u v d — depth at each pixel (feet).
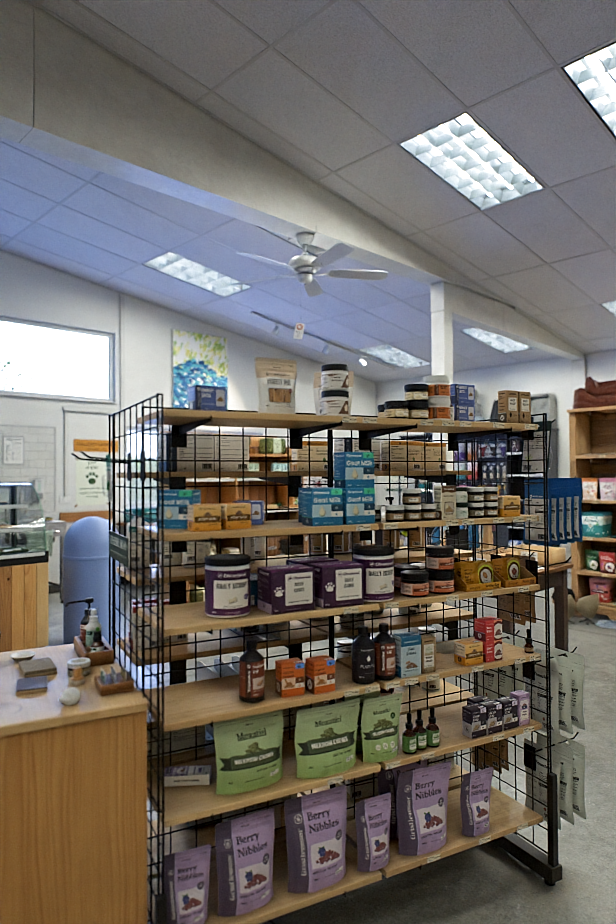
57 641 17.710
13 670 5.954
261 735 5.836
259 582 6.027
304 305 26.847
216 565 5.669
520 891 7.037
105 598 16.993
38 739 4.761
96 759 4.948
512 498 7.145
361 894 7.004
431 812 6.592
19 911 4.680
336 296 25.515
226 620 5.573
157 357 28.372
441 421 6.644
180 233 21.138
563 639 15.821
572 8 11.099
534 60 12.347
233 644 6.737
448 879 7.252
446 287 21.845
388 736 6.355
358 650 6.230
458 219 18.608
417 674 6.488
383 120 14.524
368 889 7.087
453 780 8.054
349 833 6.886
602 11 11.106
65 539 17.100
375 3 11.353
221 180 15.046
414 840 6.476
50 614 21.139
